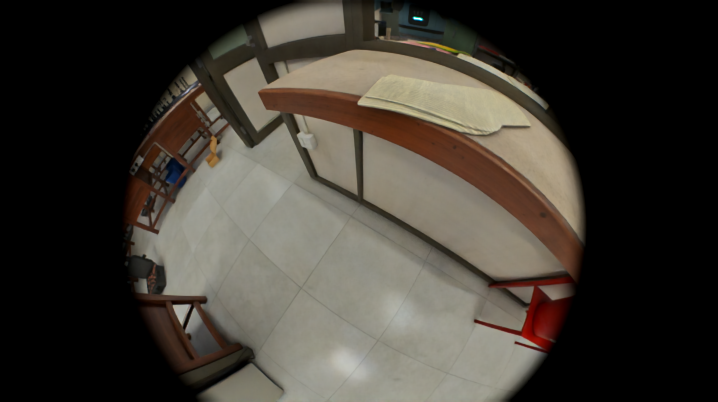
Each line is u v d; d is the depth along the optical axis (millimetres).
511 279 641
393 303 850
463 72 171
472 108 103
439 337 746
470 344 694
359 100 111
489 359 619
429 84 120
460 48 1189
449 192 528
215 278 950
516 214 105
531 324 364
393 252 957
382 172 688
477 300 795
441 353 704
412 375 671
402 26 440
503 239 493
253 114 1171
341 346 776
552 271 347
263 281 935
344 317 839
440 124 98
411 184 637
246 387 492
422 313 813
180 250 1060
